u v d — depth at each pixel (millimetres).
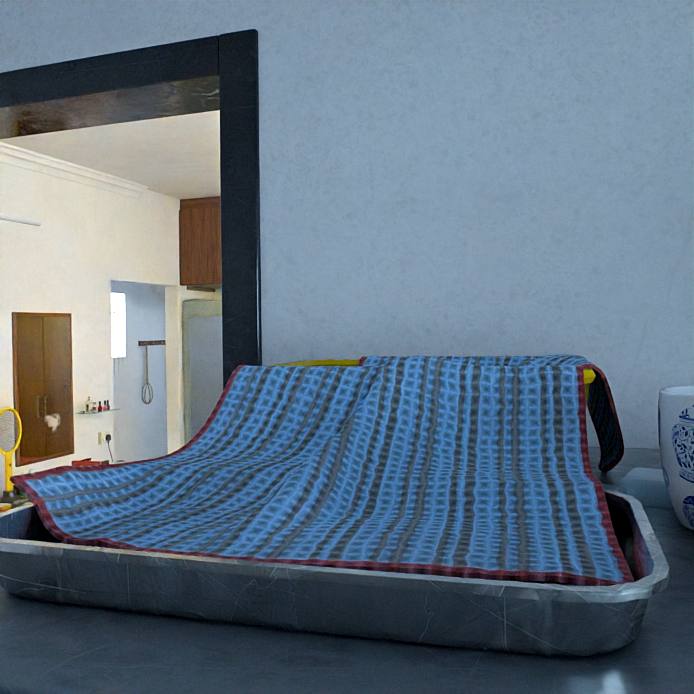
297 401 534
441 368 518
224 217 897
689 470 413
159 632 294
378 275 843
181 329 6003
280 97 878
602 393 626
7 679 254
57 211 4626
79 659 269
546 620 260
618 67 754
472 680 250
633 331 756
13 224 4272
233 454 507
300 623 288
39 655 272
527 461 465
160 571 301
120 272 5241
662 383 748
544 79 779
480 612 266
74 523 392
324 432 512
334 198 859
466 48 805
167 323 5989
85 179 4850
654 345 750
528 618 262
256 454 503
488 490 415
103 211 5060
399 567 314
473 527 373
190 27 916
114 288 6977
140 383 7367
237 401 548
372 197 844
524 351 792
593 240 767
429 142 821
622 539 373
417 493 422
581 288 772
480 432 490
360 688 246
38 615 311
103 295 5060
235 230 892
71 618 308
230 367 899
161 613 308
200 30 911
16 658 269
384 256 841
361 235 849
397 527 366
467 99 806
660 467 622
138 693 243
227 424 538
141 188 5382
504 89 793
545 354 785
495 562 317
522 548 339
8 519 365
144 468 473
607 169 760
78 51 972
